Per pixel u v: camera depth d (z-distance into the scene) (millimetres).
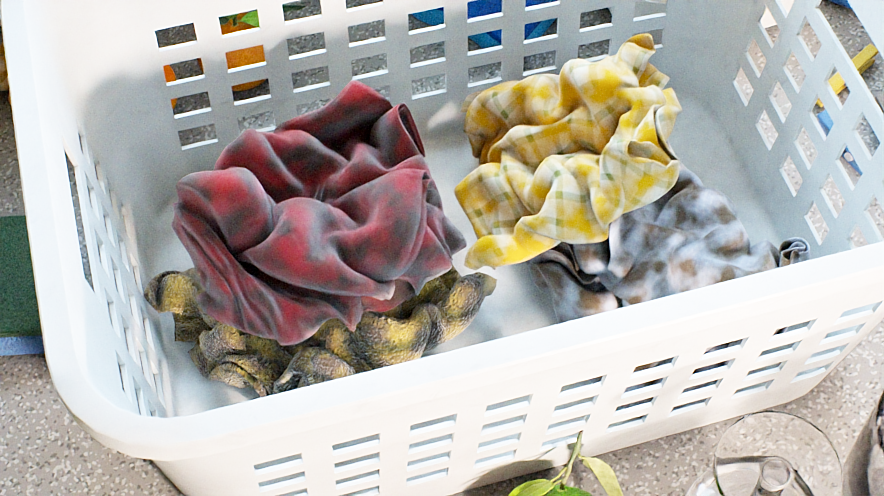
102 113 858
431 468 772
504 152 857
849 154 980
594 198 799
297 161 812
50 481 837
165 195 948
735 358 756
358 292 771
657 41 1033
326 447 688
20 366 883
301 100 928
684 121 1002
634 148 787
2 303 870
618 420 795
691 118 1004
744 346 740
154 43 854
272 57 892
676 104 838
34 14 762
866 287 712
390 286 796
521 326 901
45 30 779
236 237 770
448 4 901
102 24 826
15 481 836
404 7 892
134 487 836
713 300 643
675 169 800
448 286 886
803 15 864
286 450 675
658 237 848
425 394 622
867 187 825
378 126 828
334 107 822
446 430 719
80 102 828
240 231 767
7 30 735
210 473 678
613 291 846
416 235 782
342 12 880
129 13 831
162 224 944
